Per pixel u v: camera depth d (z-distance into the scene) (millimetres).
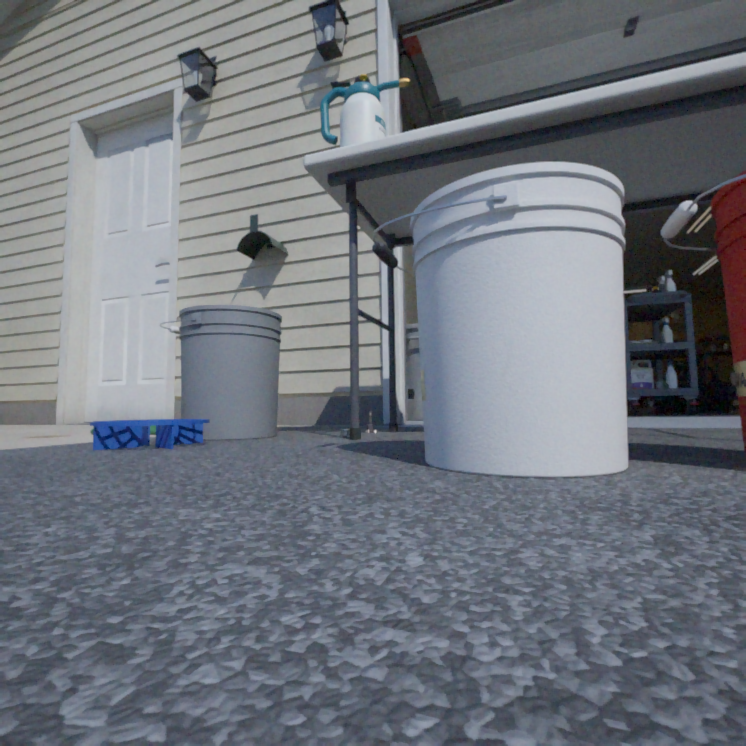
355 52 2214
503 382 516
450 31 2399
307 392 2157
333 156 1093
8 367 2967
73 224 2856
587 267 517
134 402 2721
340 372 2114
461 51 2599
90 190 2960
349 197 1197
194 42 2604
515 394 510
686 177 1192
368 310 2084
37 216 2969
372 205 1334
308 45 2317
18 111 3134
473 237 539
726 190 569
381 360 2041
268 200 2327
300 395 2184
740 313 563
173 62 2654
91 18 2942
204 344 1191
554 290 509
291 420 2190
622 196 577
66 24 3034
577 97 904
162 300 2707
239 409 1193
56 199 2927
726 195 576
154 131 2840
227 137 2465
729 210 573
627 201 1328
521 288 514
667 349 3169
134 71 2754
